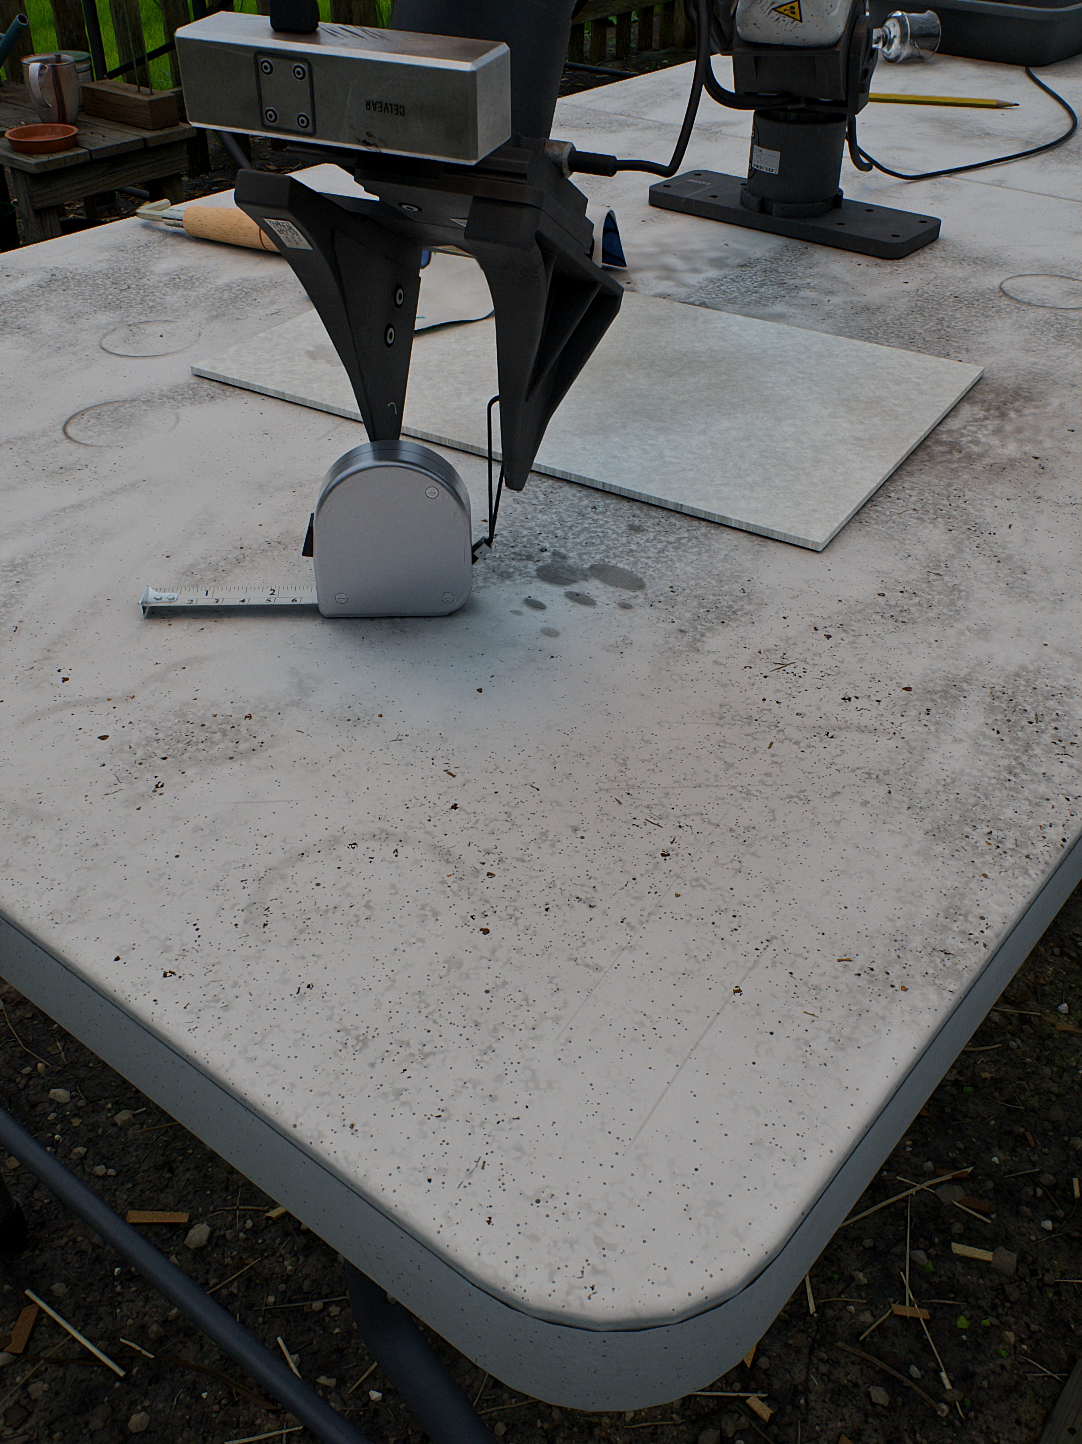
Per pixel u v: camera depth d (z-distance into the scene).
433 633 0.509
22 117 2.369
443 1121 0.332
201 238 0.893
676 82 1.287
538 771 0.442
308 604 0.525
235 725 0.461
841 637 0.508
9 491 0.600
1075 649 0.503
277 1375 0.802
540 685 0.482
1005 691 0.480
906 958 0.376
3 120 2.351
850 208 0.918
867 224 0.889
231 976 0.369
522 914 0.389
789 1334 1.060
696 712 0.469
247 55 0.357
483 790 0.434
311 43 0.351
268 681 0.483
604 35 4.822
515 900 0.394
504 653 0.498
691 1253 0.303
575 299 0.459
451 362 0.710
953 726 0.464
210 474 0.614
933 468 0.624
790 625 0.515
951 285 0.827
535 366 0.465
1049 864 0.409
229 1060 0.346
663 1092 0.339
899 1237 1.127
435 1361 0.646
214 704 0.471
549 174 0.422
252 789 0.434
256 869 0.404
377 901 0.393
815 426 0.648
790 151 0.878
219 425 0.657
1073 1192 1.164
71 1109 1.225
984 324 0.774
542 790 0.434
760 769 0.444
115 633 0.507
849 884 0.400
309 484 0.607
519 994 0.365
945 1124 1.218
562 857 0.409
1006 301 0.805
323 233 0.431
